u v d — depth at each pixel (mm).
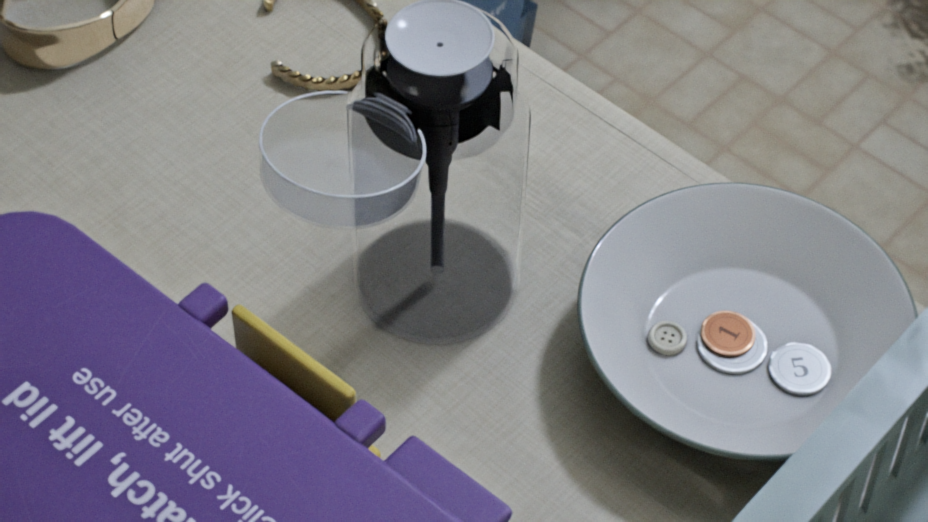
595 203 677
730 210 648
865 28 2072
